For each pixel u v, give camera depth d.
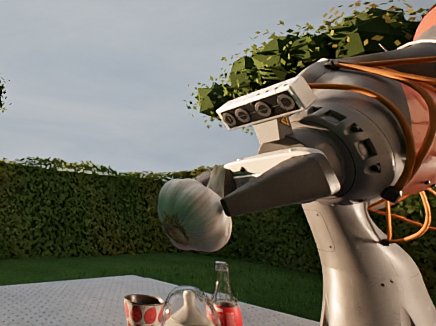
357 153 0.327
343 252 0.775
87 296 1.119
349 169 0.332
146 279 1.419
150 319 0.775
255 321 0.954
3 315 0.899
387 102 0.355
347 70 0.428
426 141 0.335
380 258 0.739
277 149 0.351
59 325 0.847
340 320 0.745
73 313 0.943
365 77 0.401
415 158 0.336
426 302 0.710
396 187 0.335
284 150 0.332
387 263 0.734
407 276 0.724
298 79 0.330
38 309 0.962
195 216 0.256
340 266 0.777
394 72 0.383
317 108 0.365
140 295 0.861
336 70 0.433
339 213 0.788
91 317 0.918
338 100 0.373
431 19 0.582
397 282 0.719
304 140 0.334
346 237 0.774
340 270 0.775
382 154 0.329
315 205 0.827
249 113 0.363
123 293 1.179
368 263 0.744
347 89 0.379
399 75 0.379
